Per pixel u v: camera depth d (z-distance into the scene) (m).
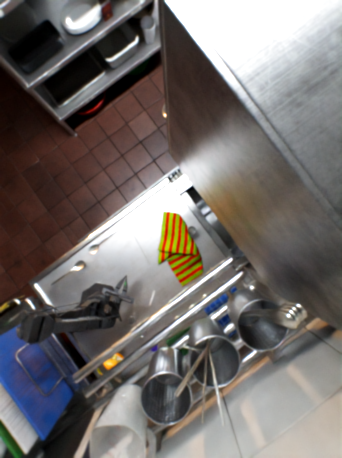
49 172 2.119
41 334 0.848
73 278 1.255
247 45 0.272
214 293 0.658
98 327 0.998
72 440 1.042
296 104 0.271
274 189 0.336
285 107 0.271
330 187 0.269
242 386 0.658
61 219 2.113
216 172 0.508
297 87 0.271
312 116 0.271
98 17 1.396
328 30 0.272
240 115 0.291
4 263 2.105
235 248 1.580
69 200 2.119
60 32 1.430
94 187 2.118
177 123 0.524
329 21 0.273
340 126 0.271
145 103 2.129
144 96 2.131
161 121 2.127
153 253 1.257
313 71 0.272
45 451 1.052
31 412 0.984
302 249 0.383
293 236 0.381
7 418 0.975
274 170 0.304
